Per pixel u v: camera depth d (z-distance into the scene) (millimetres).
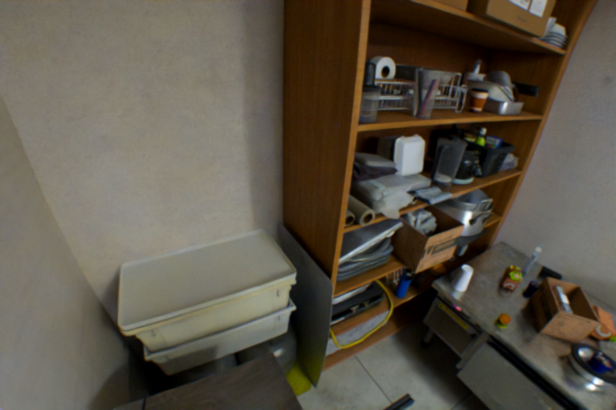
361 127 785
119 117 866
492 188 1788
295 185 1196
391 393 1510
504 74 1250
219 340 1150
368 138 1423
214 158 1109
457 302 1328
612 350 1002
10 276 561
